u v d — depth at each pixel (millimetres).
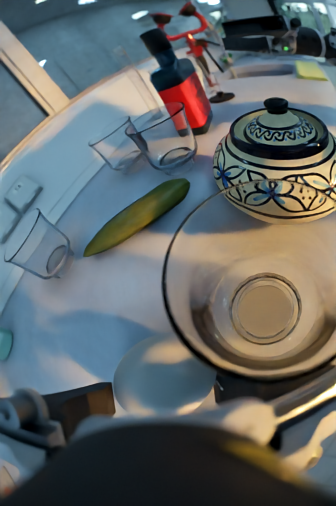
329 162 100
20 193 385
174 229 232
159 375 93
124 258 245
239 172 142
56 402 65
